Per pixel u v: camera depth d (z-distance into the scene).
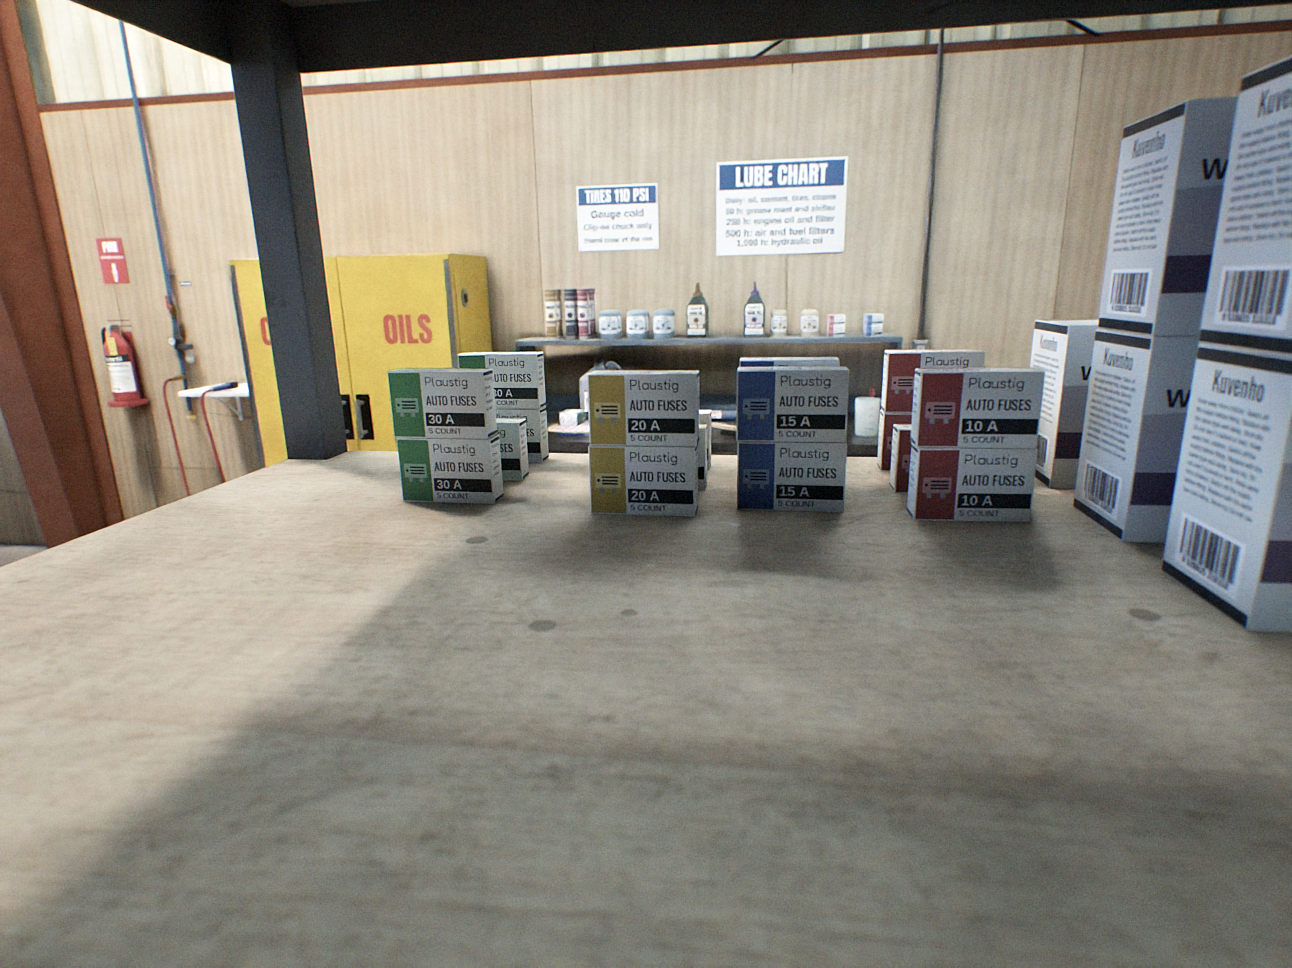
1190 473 0.373
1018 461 0.473
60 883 0.204
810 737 0.262
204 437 4.359
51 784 0.246
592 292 3.701
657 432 0.498
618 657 0.320
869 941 0.181
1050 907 0.189
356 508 0.547
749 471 0.514
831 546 0.447
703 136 3.545
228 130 3.878
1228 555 0.343
